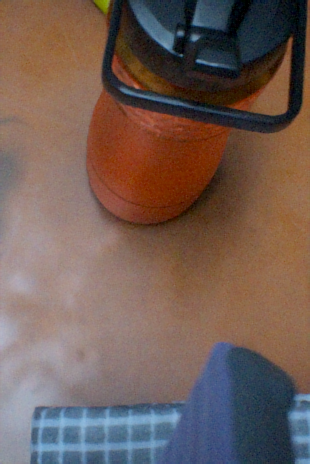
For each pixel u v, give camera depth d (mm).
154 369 539
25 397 527
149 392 536
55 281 545
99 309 544
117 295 548
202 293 554
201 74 297
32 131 566
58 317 540
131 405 484
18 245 548
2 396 525
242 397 128
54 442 457
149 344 543
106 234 556
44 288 543
